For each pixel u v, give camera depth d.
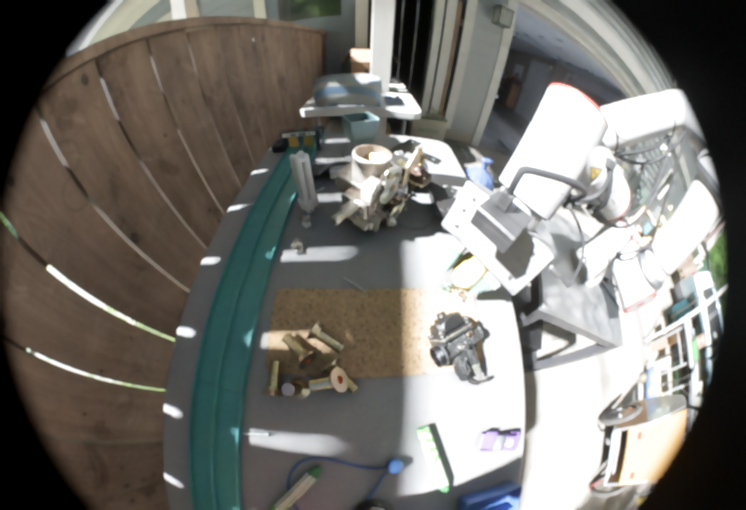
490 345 0.266
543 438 0.606
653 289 0.123
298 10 0.859
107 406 0.121
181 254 0.421
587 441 0.470
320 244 0.358
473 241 0.237
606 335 0.282
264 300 0.301
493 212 0.143
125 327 0.229
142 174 0.249
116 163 0.170
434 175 0.398
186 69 0.235
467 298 0.304
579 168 0.107
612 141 0.106
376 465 0.184
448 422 0.212
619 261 0.234
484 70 1.292
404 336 0.275
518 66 3.312
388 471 0.170
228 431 0.190
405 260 0.343
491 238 0.152
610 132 0.100
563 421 0.627
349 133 0.499
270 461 0.178
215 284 0.312
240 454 0.175
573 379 0.760
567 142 0.100
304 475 0.166
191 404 0.194
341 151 0.519
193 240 0.466
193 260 0.472
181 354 0.242
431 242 0.364
